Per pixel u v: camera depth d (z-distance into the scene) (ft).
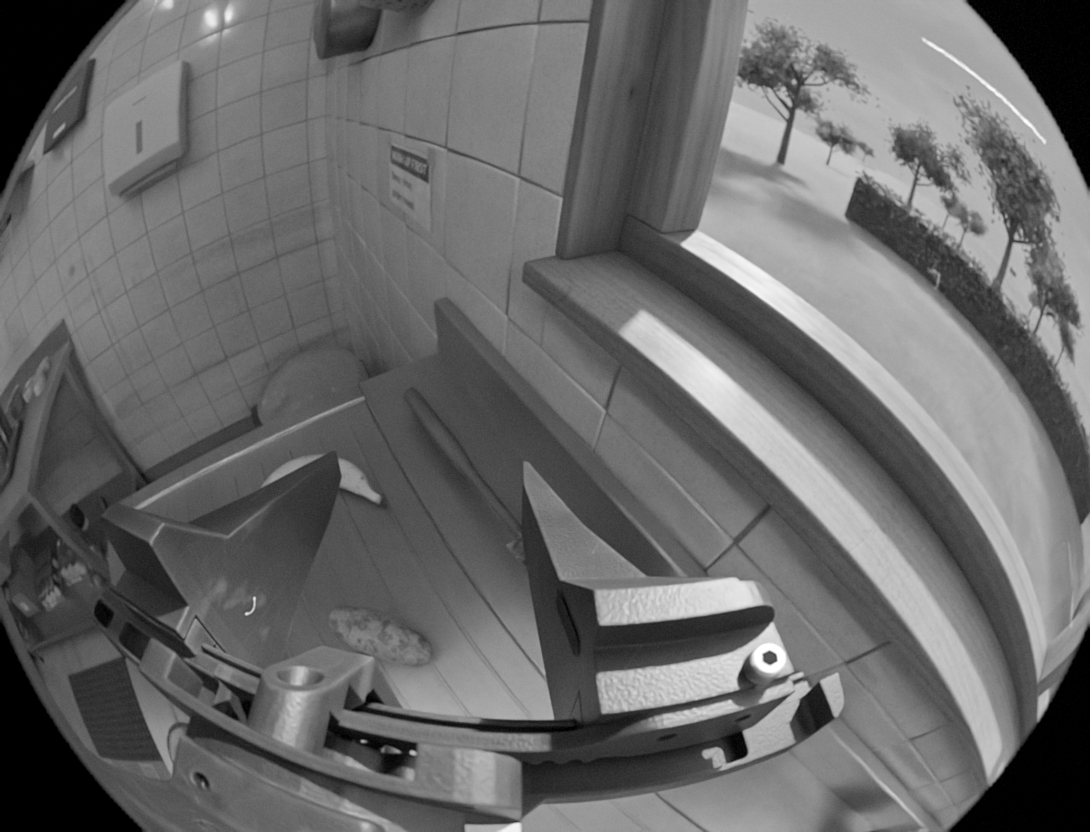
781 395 0.794
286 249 3.654
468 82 1.027
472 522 1.381
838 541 0.555
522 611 1.184
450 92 1.130
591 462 1.242
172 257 2.631
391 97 1.531
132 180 1.536
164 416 3.527
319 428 1.581
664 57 0.695
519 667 1.070
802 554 0.736
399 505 1.405
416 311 2.248
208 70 1.514
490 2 0.750
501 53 0.849
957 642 0.356
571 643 0.204
